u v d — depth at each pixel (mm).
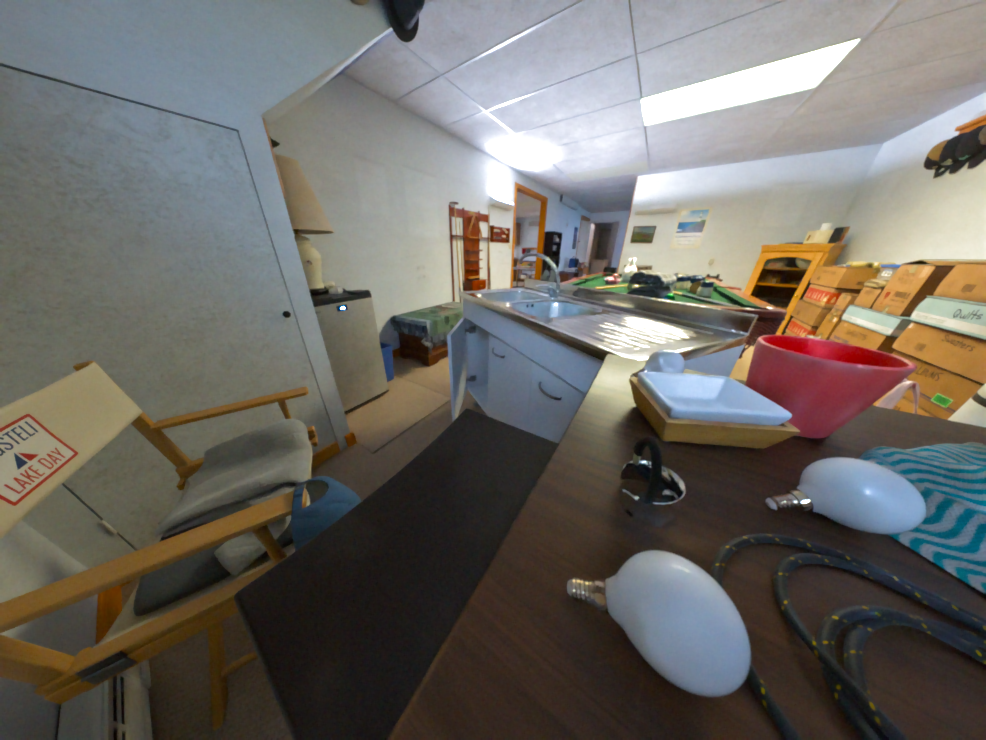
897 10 1235
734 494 203
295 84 888
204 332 859
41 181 563
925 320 1385
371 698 197
